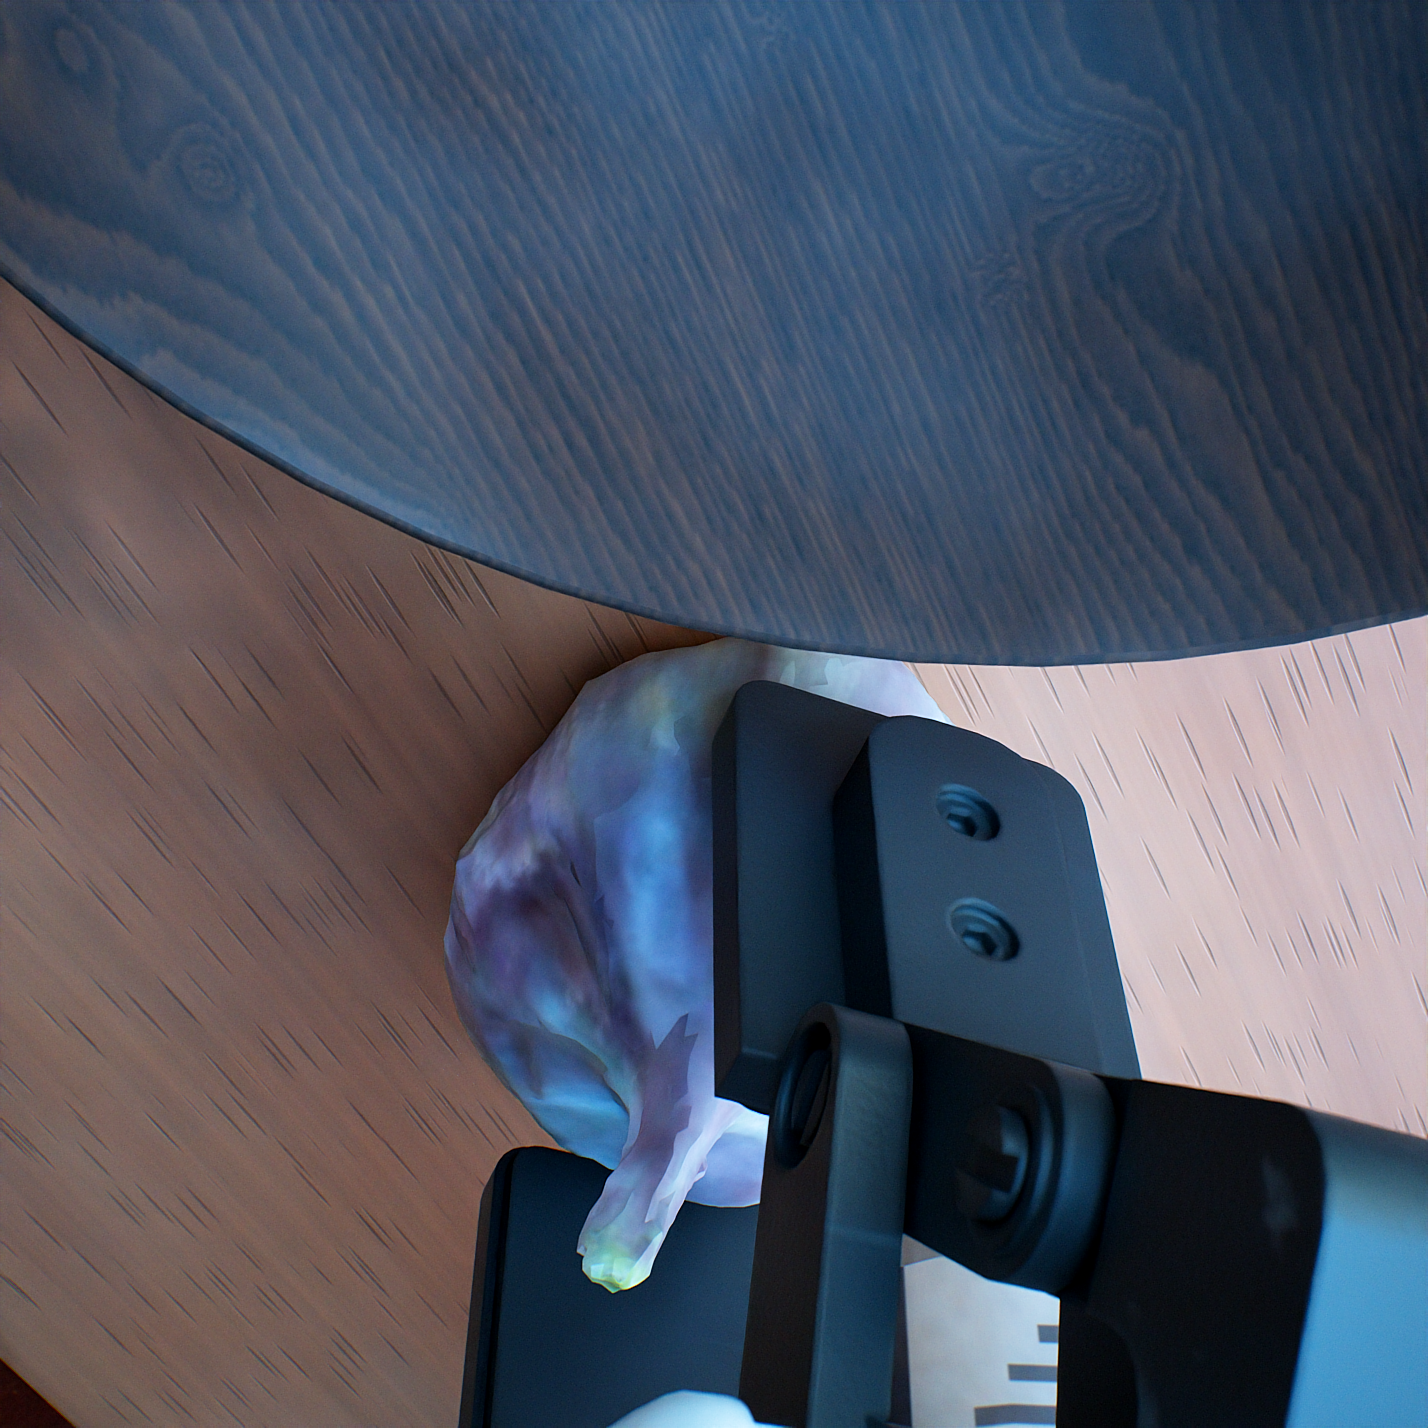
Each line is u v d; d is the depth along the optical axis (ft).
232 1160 0.804
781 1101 0.438
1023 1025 0.451
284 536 0.642
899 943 0.456
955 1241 0.375
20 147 0.418
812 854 0.503
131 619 0.661
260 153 0.454
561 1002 0.583
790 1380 0.384
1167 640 0.458
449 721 0.681
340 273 0.457
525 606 0.655
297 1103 0.785
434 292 0.467
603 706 0.599
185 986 0.751
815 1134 0.416
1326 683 0.666
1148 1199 0.327
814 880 0.496
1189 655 0.458
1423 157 0.488
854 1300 0.385
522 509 0.454
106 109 0.434
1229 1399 0.289
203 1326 0.863
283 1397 0.889
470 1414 0.591
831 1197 0.393
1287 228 0.495
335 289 0.455
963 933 0.476
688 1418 0.324
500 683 0.672
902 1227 0.396
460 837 0.709
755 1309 0.413
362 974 0.746
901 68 0.514
